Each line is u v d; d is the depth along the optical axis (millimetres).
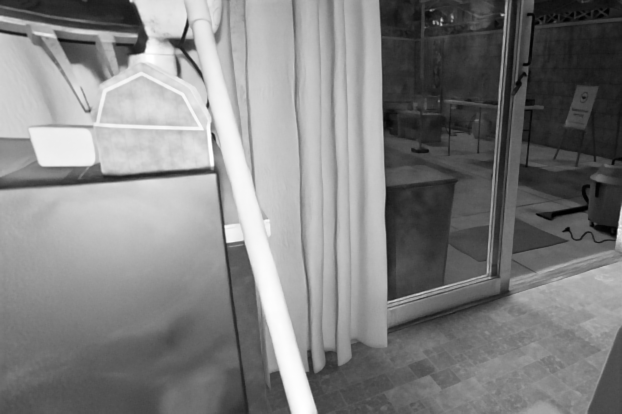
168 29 750
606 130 5892
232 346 382
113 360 336
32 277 306
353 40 1345
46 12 522
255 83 1239
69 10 535
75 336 322
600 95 5912
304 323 1426
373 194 1444
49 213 304
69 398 327
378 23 1328
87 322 324
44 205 303
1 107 987
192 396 369
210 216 360
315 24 1200
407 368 1561
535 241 2810
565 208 3559
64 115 973
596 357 1656
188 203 350
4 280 301
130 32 585
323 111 1361
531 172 4881
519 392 1459
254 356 461
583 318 1927
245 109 1282
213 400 379
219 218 364
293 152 1279
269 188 1323
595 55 5908
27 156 682
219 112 438
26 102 1001
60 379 323
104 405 338
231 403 388
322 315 1563
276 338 390
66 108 968
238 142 437
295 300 1411
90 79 968
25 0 516
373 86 1352
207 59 452
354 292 1607
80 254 316
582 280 2291
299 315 1423
